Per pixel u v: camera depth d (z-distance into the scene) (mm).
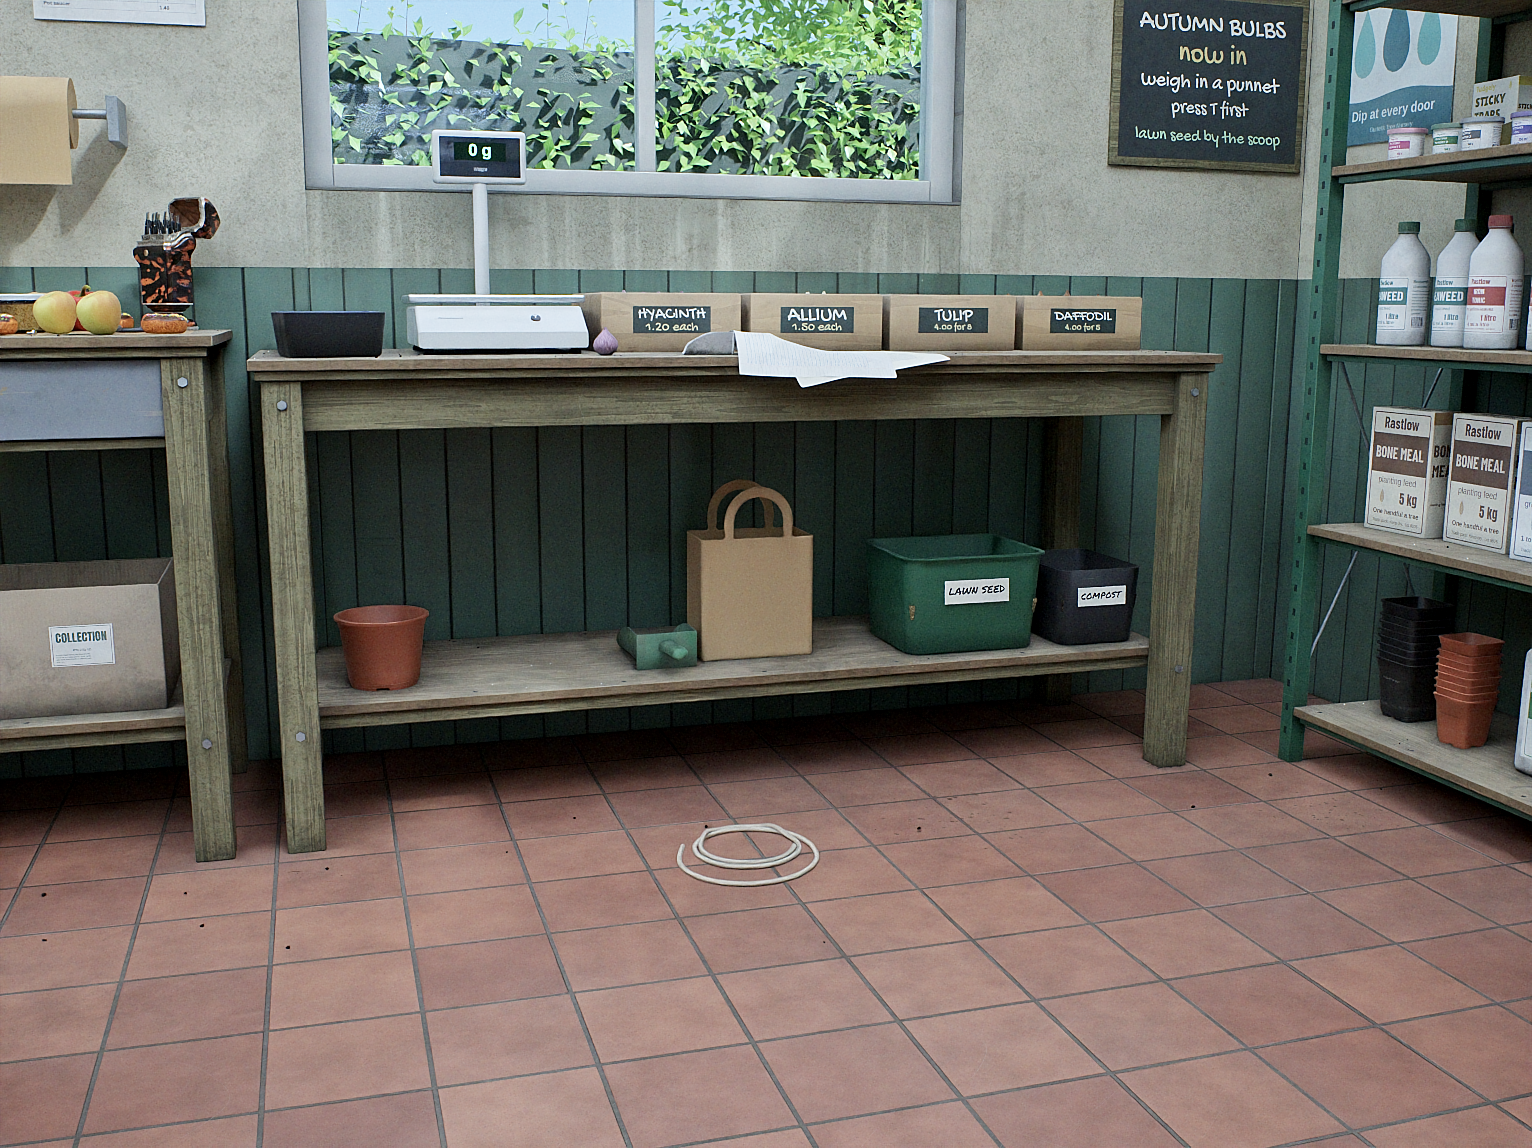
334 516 2928
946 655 2883
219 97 2727
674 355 2524
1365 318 3264
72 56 2641
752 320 2746
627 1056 1800
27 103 2490
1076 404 2764
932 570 2840
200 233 2645
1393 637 2843
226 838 2422
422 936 2141
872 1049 1820
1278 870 2404
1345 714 2902
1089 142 3263
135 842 2505
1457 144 2583
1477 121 2486
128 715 2432
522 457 3018
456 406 2427
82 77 2652
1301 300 3475
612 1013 1911
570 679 2686
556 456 3038
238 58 2724
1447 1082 1735
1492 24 2809
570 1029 1867
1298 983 1997
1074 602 2943
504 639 3006
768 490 2802
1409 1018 1895
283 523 2359
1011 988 1985
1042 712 3348
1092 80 3238
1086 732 3191
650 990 1977
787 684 2755
